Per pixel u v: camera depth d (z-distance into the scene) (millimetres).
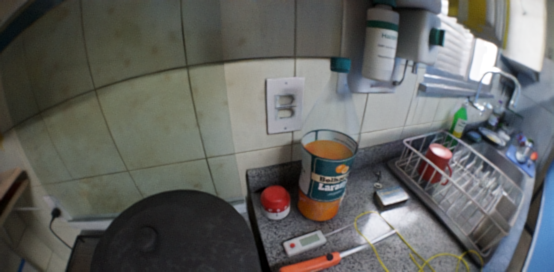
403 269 273
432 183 464
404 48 301
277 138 421
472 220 321
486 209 335
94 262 161
